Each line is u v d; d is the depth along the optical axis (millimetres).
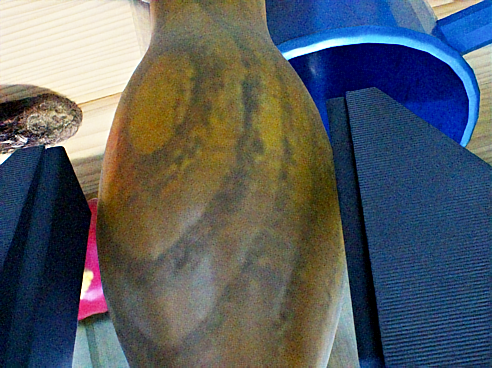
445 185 83
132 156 101
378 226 80
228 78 106
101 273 100
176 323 88
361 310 79
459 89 269
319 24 236
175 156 97
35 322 86
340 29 233
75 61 345
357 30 233
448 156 86
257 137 99
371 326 77
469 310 70
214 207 92
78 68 348
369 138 91
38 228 94
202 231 91
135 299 92
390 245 78
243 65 109
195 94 104
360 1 243
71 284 97
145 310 91
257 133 99
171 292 89
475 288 71
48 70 345
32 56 339
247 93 104
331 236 97
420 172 85
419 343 68
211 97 103
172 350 87
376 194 84
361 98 97
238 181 94
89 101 367
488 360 65
